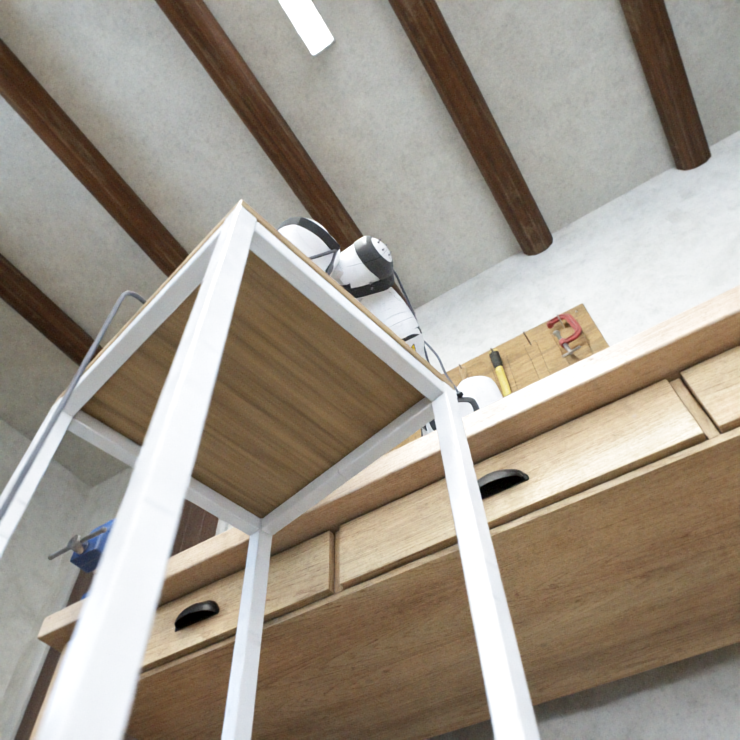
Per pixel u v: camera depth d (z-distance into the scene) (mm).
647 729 1169
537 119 2254
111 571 314
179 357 476
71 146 2188
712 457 837
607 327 1965
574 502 884
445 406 808
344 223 2386
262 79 2157
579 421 960
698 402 959
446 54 2038
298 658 1106
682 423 857
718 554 959
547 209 2453
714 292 1818
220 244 632
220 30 2021
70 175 2337
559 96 2209
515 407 977
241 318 782
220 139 2272
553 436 969
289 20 2055
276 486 957
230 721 754
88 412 865
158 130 2249
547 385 971
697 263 1939
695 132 2205
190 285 726
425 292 2658
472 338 2326
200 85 2164
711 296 1814
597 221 2394
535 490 917
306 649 1090
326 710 1217
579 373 950
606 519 906
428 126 2260
